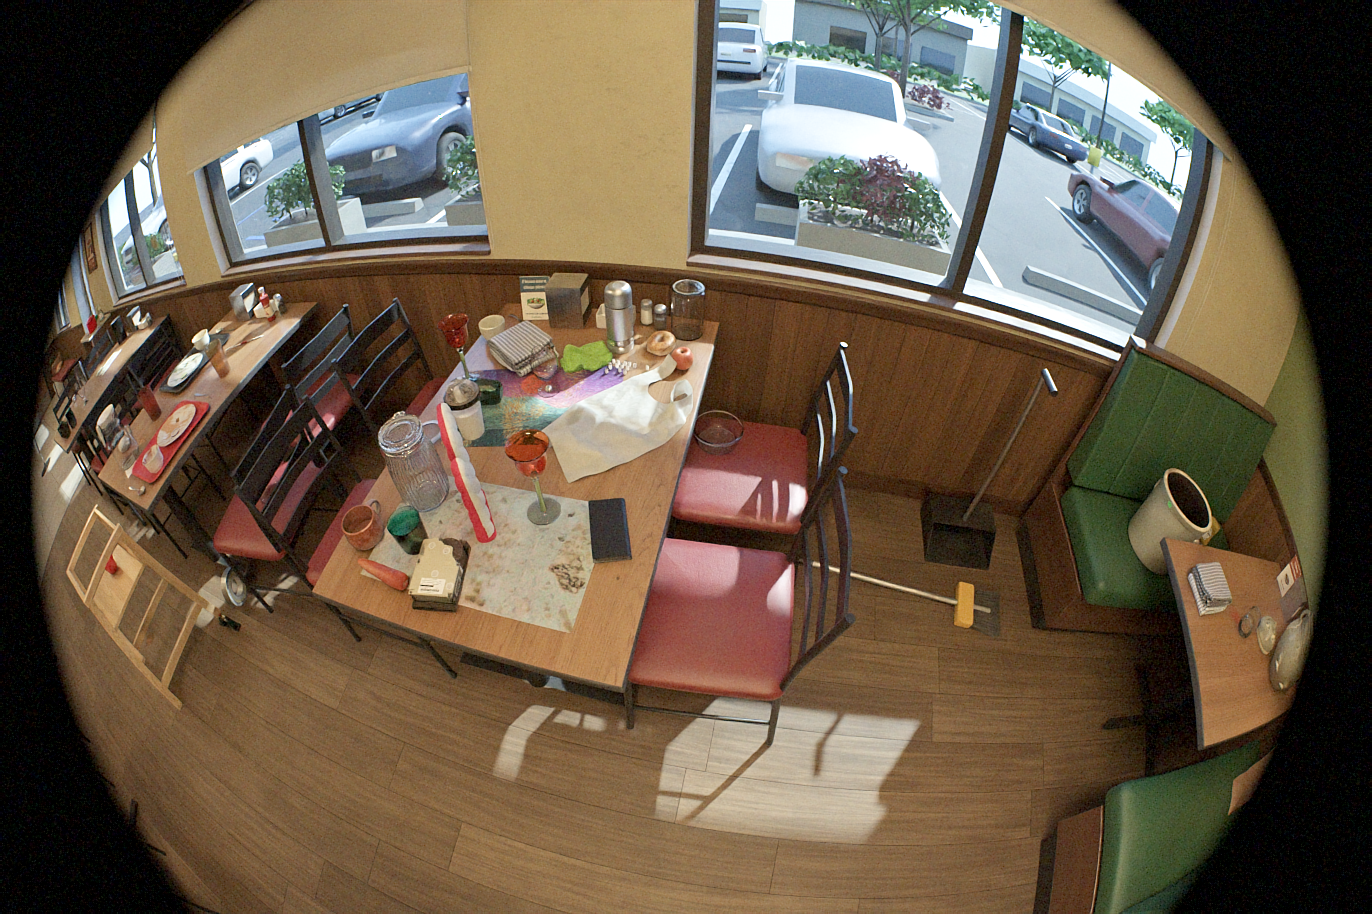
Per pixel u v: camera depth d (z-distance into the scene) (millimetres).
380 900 1104
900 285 1594
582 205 1544
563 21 1075
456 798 1384
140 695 1323
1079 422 1699
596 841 1336
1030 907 1064
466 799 1386
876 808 1394
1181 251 1106
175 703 1331
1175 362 1226
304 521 1543
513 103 1292
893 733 1557
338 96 1221
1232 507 1459
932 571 1969
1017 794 1362
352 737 1465
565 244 1661
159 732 1249
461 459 961
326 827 1232
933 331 1618
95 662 1310
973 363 1663
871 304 1591
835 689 1669
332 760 1397
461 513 1185
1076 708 1540
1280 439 1102
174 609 1658
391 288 1894
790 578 1402
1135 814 865
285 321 1816
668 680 1218
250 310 1850
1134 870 738
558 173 1467
